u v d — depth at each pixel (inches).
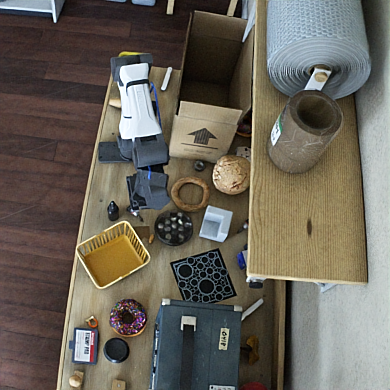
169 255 55.33
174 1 120.20
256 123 39.46
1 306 81.26
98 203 56.34
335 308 40.79
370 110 39.12
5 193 90.47
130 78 43.97
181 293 53.67
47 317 82.28
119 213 56.32
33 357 78.68
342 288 40.03
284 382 50.98
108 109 61.99
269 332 53.59
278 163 37.76
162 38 114.03
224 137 55.77
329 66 36.45
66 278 86.05
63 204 91.98
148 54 44.78
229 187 57.06
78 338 48.70
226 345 40.62
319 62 36.23
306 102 35.36
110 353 45.51
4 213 88.76
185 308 41.39
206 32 57.68
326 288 43.01
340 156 39.66
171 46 113.44
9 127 96.62
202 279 54.81
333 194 37.98
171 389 38.16
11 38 106.39
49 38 108.26
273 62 36.58
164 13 117.75
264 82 41.46
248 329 53.31
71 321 49.95
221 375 39.43
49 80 103.29
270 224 35.87
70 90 103.17
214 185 60.18
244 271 56.18
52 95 101.80
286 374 50.79
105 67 107.43
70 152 96.93
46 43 107.49
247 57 55.33
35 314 82.03
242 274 55.98
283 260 34.84
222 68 63.62
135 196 48.45
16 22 108.68
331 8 34.86
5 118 97.31
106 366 48.65
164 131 62.12
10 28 107.60
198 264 55.50
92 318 50.46
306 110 36.34
